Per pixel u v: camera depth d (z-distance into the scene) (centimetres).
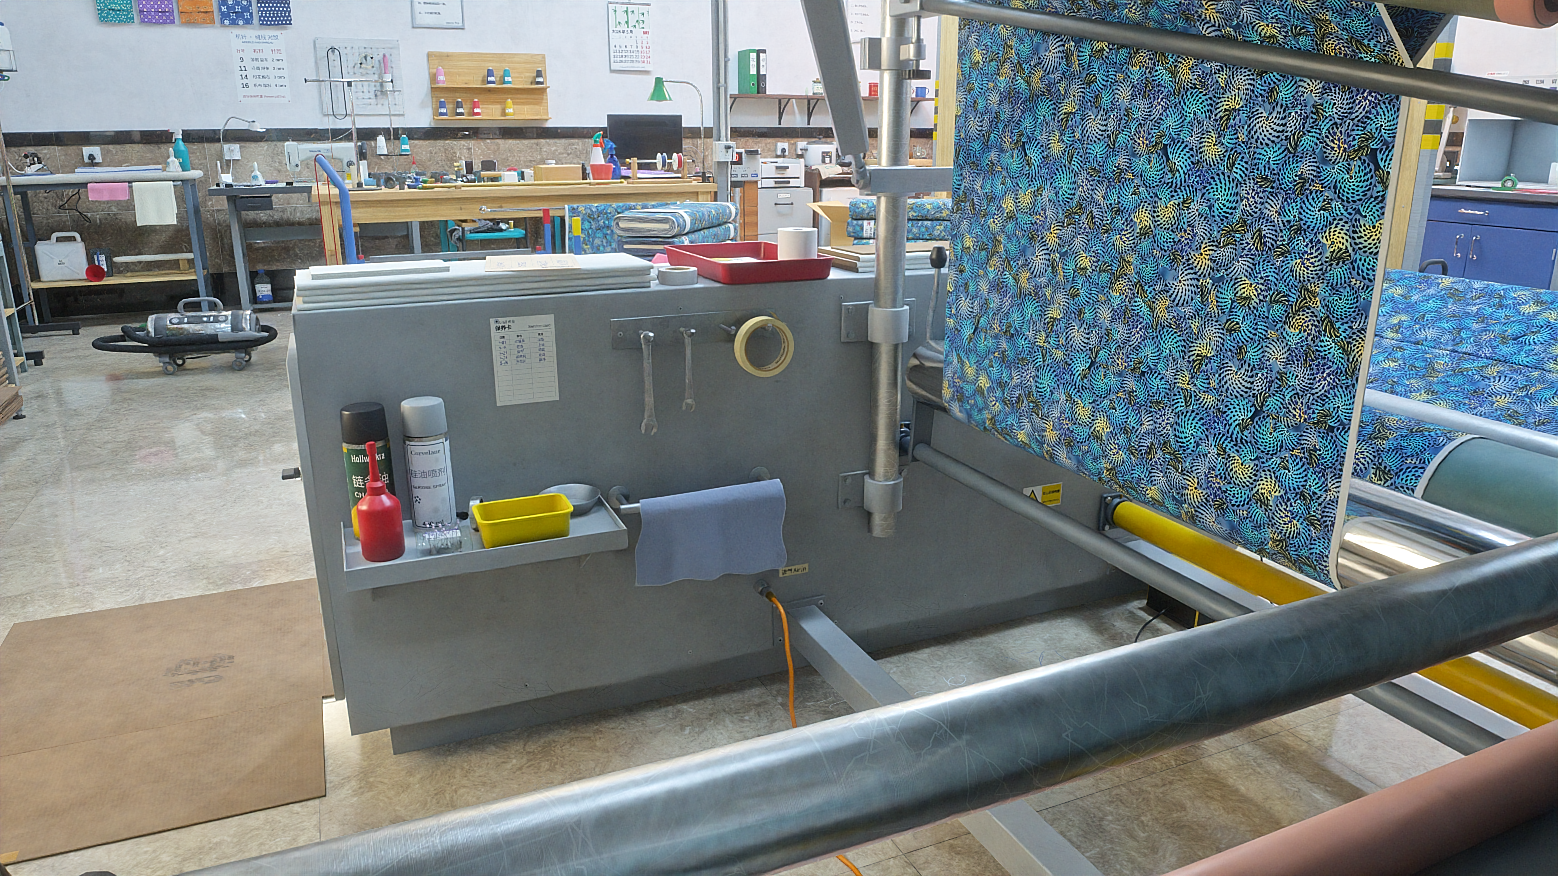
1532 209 474.6
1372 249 95.1
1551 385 143.4
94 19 574.3
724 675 197.4
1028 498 157.8
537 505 156.7
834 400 186.4
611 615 179.6
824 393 185.1
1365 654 26.8
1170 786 166.1
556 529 150.9
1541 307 158.0
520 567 170.3
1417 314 171.1
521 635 173.6
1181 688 24.4
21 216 583.4
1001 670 203.0
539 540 150.4
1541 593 29.9
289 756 172.6
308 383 149.2
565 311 162.0
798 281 177.2
